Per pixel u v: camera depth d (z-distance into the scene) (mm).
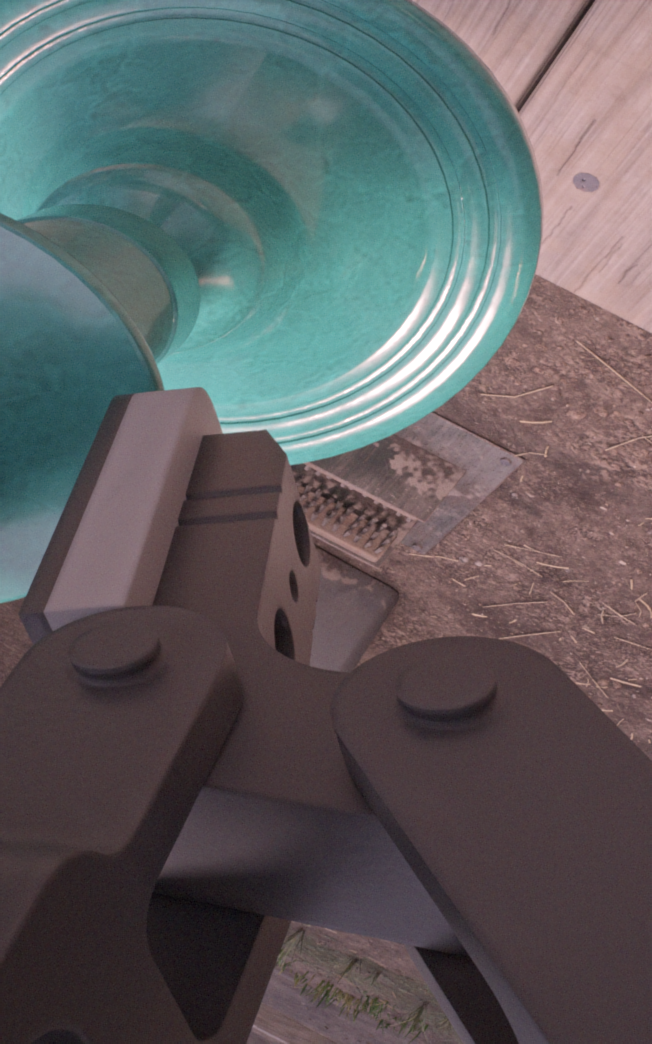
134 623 85
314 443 245
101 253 162
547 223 526
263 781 79
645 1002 58
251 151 208
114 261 163
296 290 215
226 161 203
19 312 124
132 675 82
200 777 79
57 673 84
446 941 82
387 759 73
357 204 216
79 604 92
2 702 82
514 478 2045
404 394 239
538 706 75
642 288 532
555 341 1755
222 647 84
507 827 67
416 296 230
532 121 489
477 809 69
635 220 506
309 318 223
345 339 231
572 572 2186
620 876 64
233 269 197
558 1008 58
